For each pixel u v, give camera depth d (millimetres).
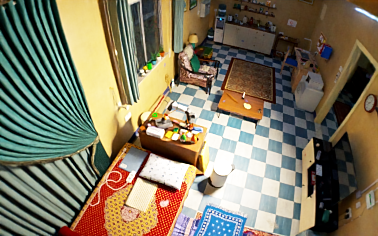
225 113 4088
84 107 1863
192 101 4331
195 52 4754
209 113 4078
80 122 1890
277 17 5404
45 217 1642
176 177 2493
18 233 1248
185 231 2448
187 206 2714
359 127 2158
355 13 2483
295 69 4908
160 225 2136
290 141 3573
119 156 2811
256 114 3618
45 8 1097
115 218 2161
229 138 3623
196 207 2704
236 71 5258
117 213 2208
